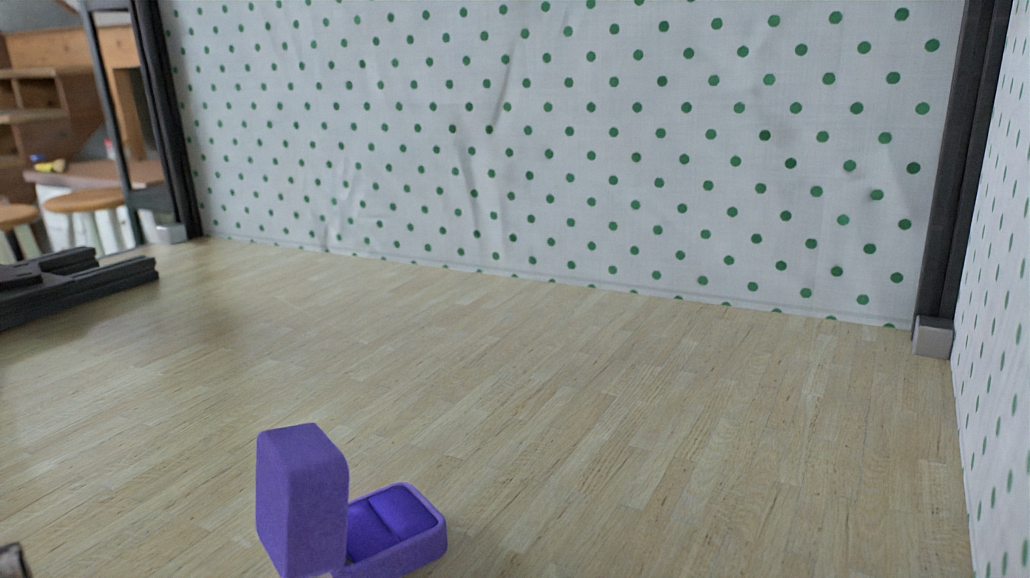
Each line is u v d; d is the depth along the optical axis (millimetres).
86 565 384
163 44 995
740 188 676
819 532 386
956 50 560
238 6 912
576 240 780
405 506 390
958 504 404
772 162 654
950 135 555
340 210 939
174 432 518
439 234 871
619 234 753
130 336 704
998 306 391
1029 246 332
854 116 610
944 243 587
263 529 351
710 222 701
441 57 790
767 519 398
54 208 2319
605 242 764
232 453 487
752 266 694
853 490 420
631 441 482
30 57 3777
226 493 443
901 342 618
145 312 769
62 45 3594
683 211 711
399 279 846
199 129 1023
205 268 923
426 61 801
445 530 377
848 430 484
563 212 777
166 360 643
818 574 356
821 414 506
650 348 627
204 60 973
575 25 704
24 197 3247
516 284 811
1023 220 355
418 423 516
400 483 411
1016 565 271
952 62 564
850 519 395
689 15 649
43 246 4211
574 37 708
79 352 670
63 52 3609
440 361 618
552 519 406
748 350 614
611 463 457
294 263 929
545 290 787
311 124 915
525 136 770
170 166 1036
